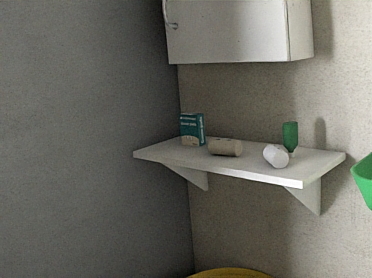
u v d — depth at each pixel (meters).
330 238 1.236
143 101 1.420
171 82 1.503
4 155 1.090
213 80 1.415
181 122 1.381
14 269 1.137
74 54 1.212
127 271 1.444
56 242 1.231
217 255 1.598
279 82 1.241
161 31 1.444
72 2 1.186
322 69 1.133
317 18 1.105
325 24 1.094
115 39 1.310
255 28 1.080
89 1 1.226
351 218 1.172
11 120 1.095
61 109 1.202
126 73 1.356
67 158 1.233
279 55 1.050
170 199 1.560
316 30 1.117
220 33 1.162
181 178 1.590
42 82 1.149
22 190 1.138
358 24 1.029
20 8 1.075
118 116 1.352
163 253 1.563
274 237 1.387
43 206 1.190
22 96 1.111
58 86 1.187
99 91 1.290
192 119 1.347
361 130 1.094
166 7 1.278
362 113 1.081
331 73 1.117
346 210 1.178
